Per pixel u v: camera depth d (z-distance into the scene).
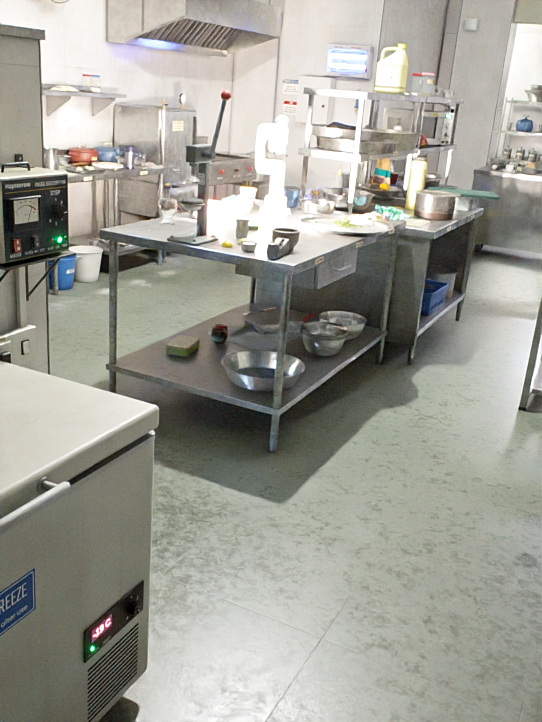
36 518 1.545
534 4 9.146
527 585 2.763
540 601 2.681
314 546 2.888
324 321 4.517
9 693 1.595
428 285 5.621
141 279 6.429
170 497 3.143
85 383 4.213
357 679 2.258
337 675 2.267
